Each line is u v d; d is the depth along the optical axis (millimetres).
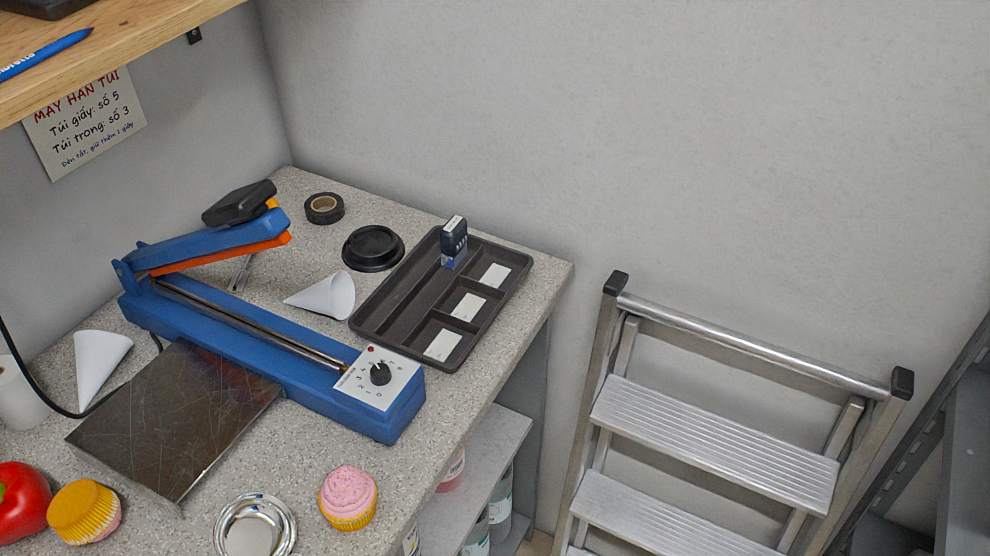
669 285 1049
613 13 835
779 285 959
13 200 847
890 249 853
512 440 1322
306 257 1084
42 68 598
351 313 1002
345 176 1240
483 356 948
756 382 1086
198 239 803
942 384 919
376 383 816
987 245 796
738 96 826
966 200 777
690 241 983
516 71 946
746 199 903
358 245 1079
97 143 920
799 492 1026
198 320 922
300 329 912
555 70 918
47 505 747
